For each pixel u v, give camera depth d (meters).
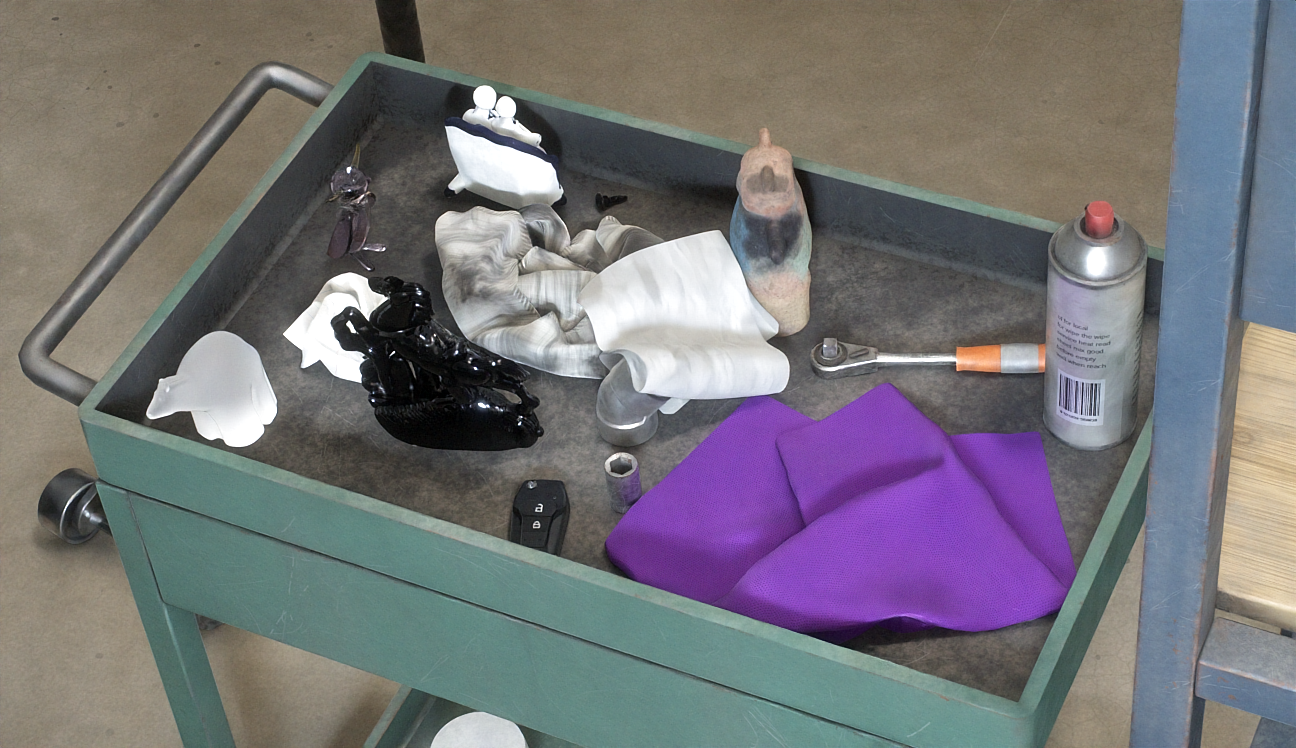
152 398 2.024
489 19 3.603
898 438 1.934
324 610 1.981
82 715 2.857
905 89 3.439
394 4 2.906
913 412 1.944
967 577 1.850
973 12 3.533
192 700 2.167
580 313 2.032
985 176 3.316
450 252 2.053
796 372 2.002
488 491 1.946
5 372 3.219
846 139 3.383
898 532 1.858
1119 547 1.827
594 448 1.966
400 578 1.908
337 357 2.023
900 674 1.732
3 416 3.169
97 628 2.937
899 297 2.047
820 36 3.524
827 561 1.827
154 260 3.332
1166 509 1.639
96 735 2.837
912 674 1.731
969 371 1.989
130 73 3.586
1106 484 1.904
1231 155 1.428
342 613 1.973
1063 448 1.930
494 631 1.900
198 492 1.946
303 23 3.630
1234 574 1.740
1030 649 1.810
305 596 1.980
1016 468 1.919
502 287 2.015
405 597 1.920
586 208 2.143
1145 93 3.397
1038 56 3.462
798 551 1.828
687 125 3.425
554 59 3.536
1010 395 1.969
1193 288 1.505
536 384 2.015
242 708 2.846
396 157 2.203
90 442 1.964
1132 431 1.933
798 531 1.885
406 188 2.177
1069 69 3.440
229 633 2.917
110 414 1.976
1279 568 1.741
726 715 1.844
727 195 2.125
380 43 3.587
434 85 2.187
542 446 1.972
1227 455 1.627
